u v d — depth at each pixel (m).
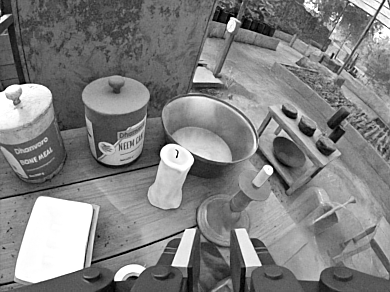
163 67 0.542
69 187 0.282
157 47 0.484
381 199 1.950
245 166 0.445
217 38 4.446
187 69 0.589
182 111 0.438
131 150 0.324
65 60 0.378
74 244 0.210
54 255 0.190
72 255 0.200
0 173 0.242
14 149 0.198
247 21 4.615
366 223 1.559
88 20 0.342
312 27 10.215
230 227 0.305
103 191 0.301
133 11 0.380
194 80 2.209
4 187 0.231
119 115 0.253
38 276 0.152
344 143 2.635
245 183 0.249
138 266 0.225
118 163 0.327
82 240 0.198
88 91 0.262
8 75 1.199
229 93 2.449
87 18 0.338
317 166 1.247
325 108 3.009
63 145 0.299
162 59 0.520
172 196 0.293
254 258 0.056
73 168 0.308
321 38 11.934
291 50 7.333
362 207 1.715
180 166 0.246
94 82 0.282
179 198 0.313
